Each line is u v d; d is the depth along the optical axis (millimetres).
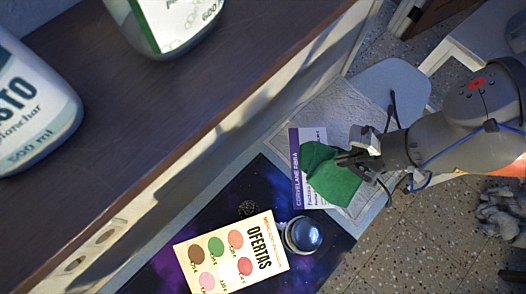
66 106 176
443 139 424
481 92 361
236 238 589
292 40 225
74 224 174
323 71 1028
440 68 1870
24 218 175
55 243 170
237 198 678
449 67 1874
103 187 182
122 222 597
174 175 652
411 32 1852
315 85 1084
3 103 141
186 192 803
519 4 879
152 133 196
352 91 786
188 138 196
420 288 1411
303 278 620
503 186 1473
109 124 198
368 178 546
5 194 180
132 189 184
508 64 349
